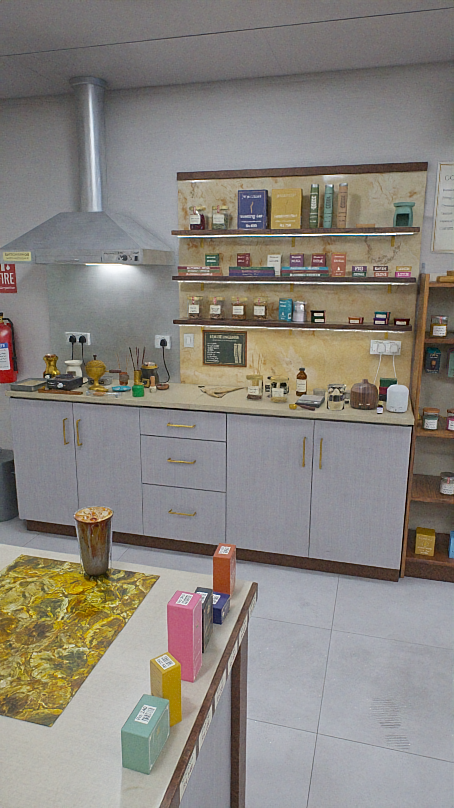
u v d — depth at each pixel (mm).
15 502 3614
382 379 2937
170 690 805
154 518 3119
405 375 3043
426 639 2452
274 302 3142
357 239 2954
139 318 3386
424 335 2645
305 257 3044
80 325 3500
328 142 2900
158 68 2792
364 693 2137
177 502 3059
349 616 2612
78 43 2487
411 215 2754
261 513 2941
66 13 2196
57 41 2466
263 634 2480
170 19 2245
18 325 3624
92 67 2782
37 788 723
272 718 2016
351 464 2755
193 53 2596
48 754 773
